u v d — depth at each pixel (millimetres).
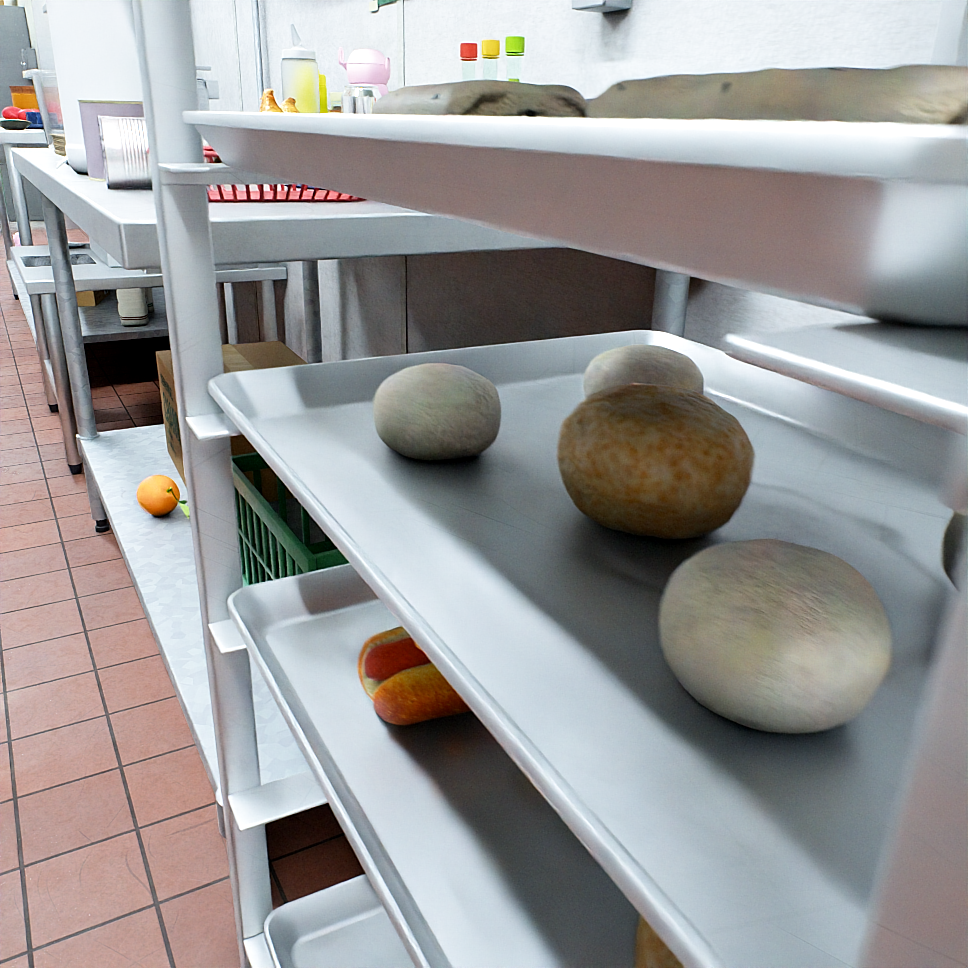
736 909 201
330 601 586
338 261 2248
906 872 103
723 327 1106
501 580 342
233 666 592
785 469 461
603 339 631
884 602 333
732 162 121
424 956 319
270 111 1499
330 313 2366
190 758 1441
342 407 538
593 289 1329
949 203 102
